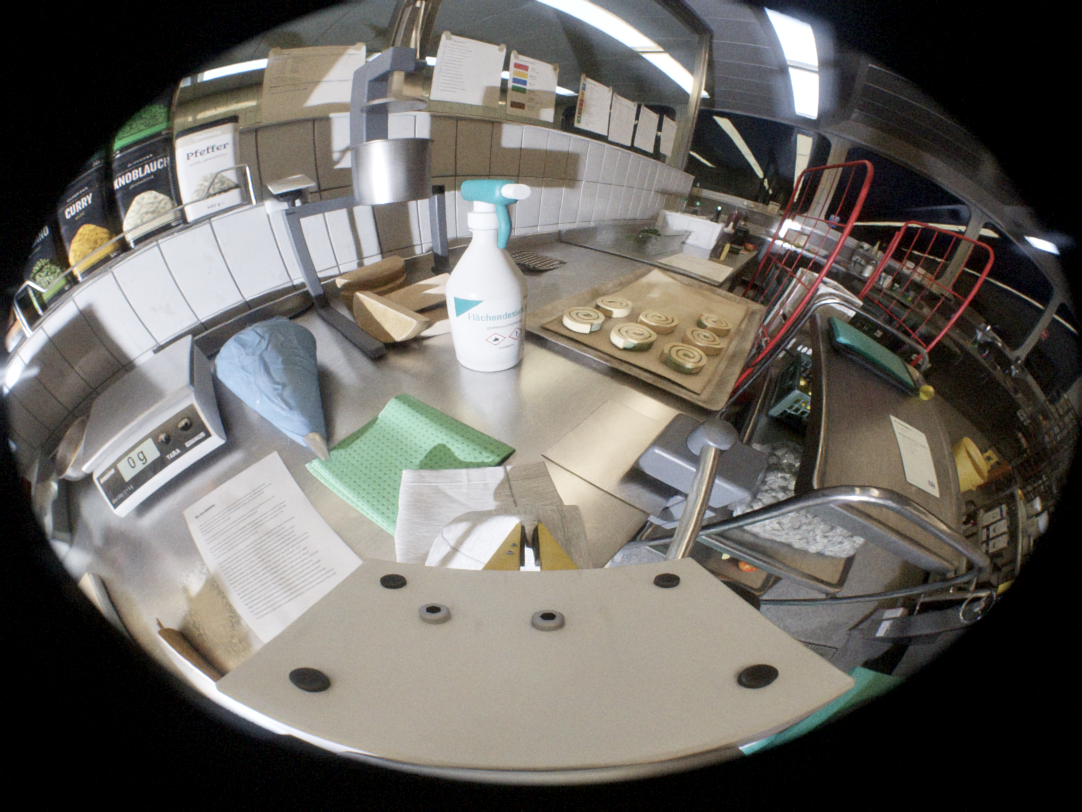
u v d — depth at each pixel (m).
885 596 0.171
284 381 0.257
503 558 0.091
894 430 0.344
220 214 0.221
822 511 0.246
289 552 0.163
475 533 0.152
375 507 0.215
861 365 0.517
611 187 0.944
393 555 0.186
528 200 0.739
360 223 0.469
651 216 1.346
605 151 0.757
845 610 0.469
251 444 0.244
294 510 0.198
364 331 0.387
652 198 1.218
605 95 0.592
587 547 0.203
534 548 0.117
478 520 0.158
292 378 0.265
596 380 0.374
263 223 0.319
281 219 0.340
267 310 0.417
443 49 0.198
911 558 0.147
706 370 0.401
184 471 0.189
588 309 0.472
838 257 2.283
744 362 0.437
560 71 1.391
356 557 0.177
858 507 0.233
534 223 0.832
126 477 0.115
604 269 0.718
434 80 0.296
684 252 1.021
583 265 0.729
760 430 0.708
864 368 0.508
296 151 0.249
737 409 1.163
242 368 0.241
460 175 0.534
